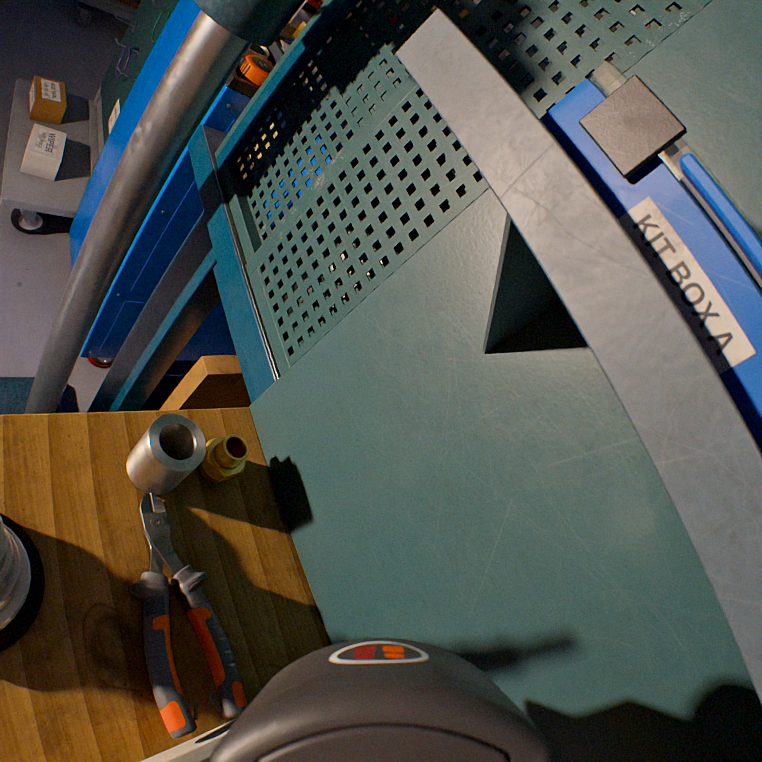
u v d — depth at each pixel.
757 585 0.100
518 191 0.149
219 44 0.462
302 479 0.448
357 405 0.404
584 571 0.275
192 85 0.493
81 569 0.312
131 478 0.375
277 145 0.685
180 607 0.349
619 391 0.128
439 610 0.344
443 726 0.071
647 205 0.144
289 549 0.450
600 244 0.132
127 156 0.560
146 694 0.294
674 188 0.138
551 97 0.352
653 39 0.297
